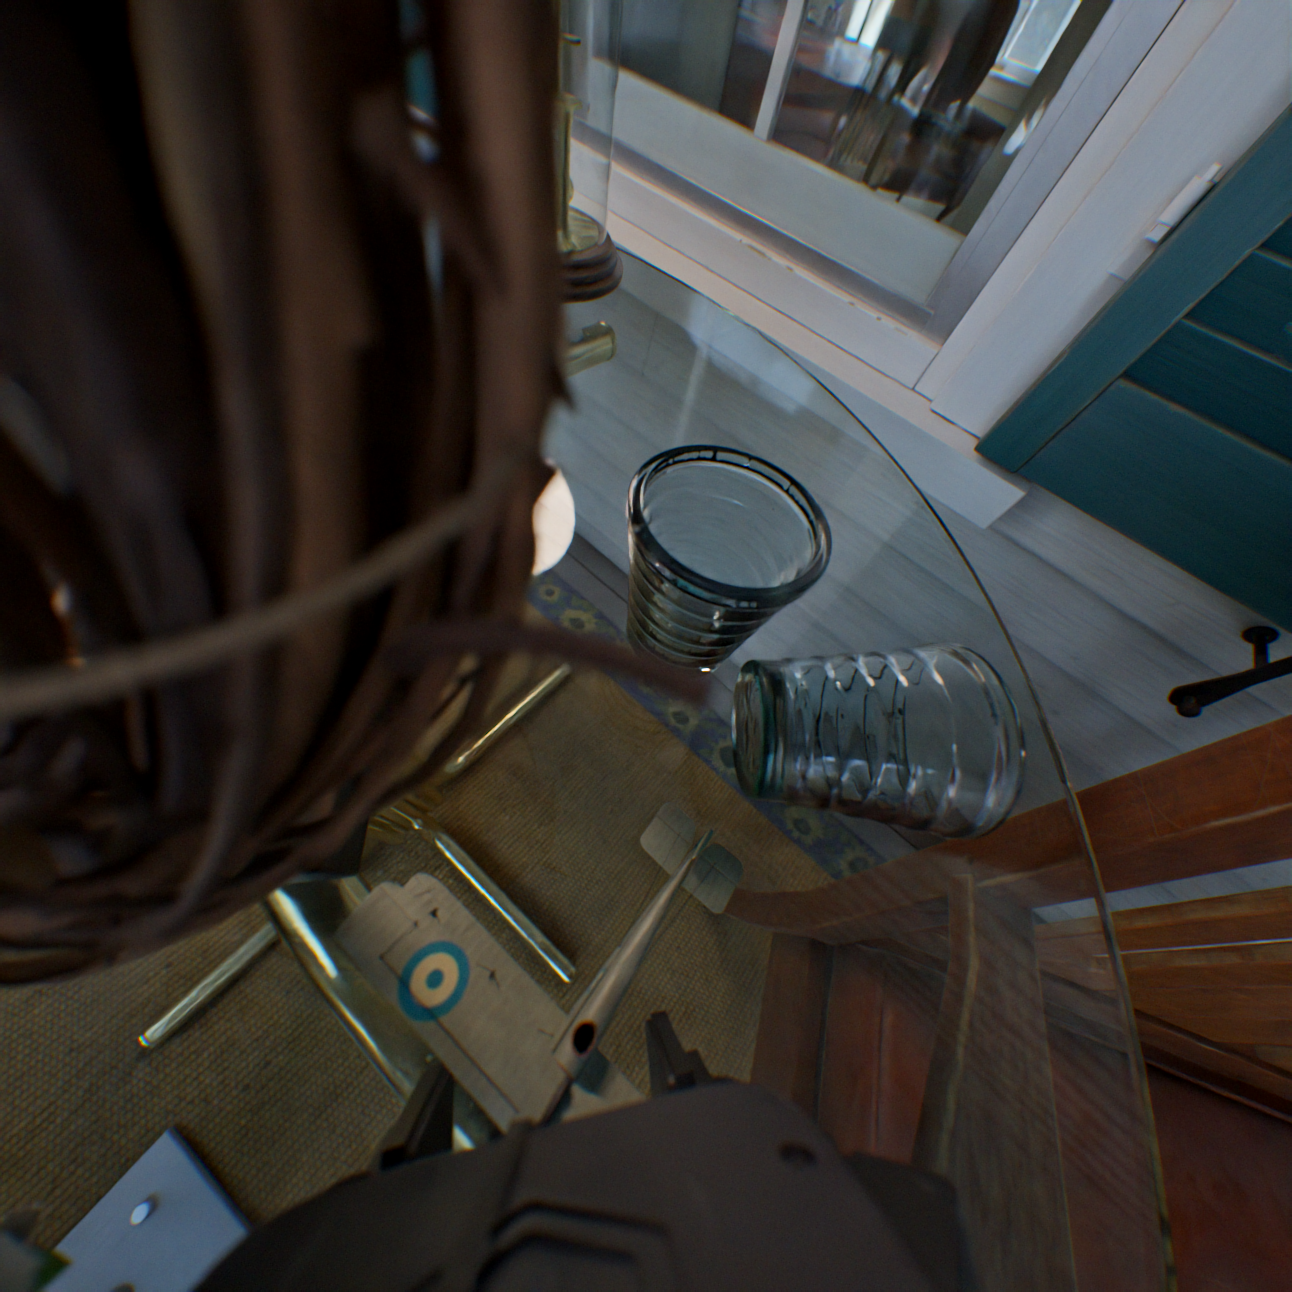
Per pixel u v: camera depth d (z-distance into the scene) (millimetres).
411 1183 72
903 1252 55
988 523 519
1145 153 340
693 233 596
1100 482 438
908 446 526
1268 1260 357
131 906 53
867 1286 51
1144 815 223
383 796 89
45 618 63
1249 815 188
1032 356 444
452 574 69
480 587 55
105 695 53
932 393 530
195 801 59
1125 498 434
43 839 81
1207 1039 405
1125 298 359
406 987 119
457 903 155
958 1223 77
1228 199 306
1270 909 253
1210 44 301
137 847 70
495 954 150
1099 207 368
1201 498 402
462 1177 72
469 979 126
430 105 673
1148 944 318
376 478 53
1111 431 412
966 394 496
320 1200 71
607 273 421
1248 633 467
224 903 83
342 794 151
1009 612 620
